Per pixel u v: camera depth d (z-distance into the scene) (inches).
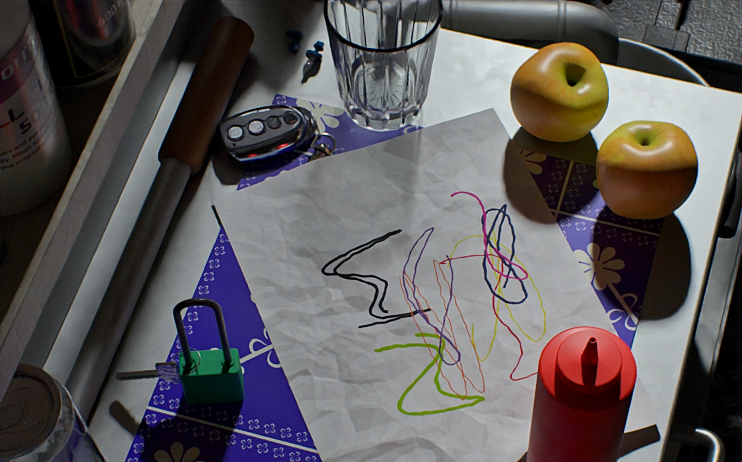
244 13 52.10
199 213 48.46
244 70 51.00
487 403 45.11
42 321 45.13
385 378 45.54
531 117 47.75
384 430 44.77
